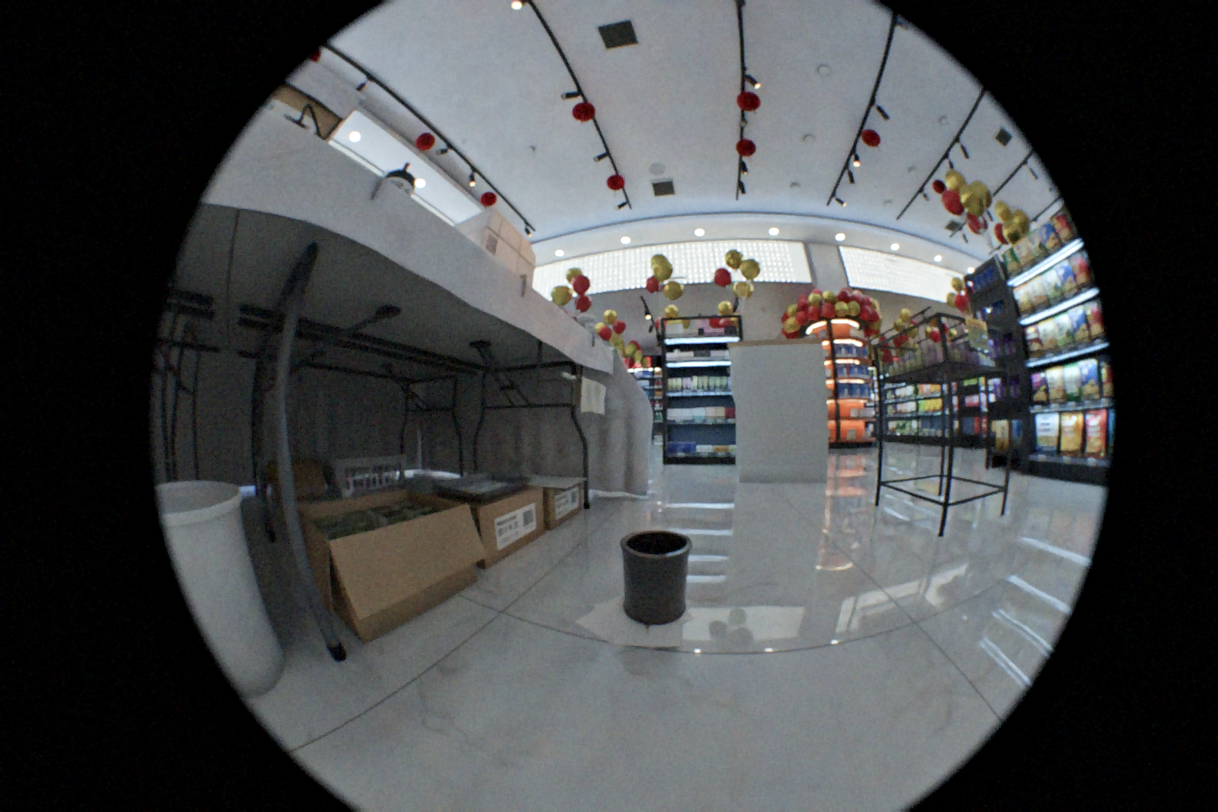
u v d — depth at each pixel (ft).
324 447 3.439
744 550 2.419
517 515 2.487
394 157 5.455
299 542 0.583
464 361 4.197
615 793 0.349
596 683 0.941
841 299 10.566
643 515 3.705
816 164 7.431
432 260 1.206
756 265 7.681
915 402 10.602
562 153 8.324
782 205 10.730
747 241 13.441
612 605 1.630
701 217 12.159
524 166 8.741
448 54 2.302
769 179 9.159
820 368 5.040
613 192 11.031
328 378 3.557
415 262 1.103
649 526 3.263
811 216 10.985
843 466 6.596
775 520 3.163
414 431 5.844
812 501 3.774
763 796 0.248
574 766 0.463
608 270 15.479
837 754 0.309
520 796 0.276
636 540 1.747
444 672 0.809
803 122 5.492
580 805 0.283
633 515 3.709
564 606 1.601
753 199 10.747
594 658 1.123
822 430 4.999
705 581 1.923
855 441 10.890
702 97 5.487
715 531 2.996
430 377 5.407
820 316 11.590
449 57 2.445
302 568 0.557
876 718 0.381
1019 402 2.041
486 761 0.396
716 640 1.231
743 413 5.672
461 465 4.621
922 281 10.539
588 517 3.599
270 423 2.231
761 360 5.545
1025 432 1.847
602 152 8.462
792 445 5.242
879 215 8.987
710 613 1.503
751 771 0.380
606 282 15.480
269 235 0.451
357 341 2.542
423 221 1.079
